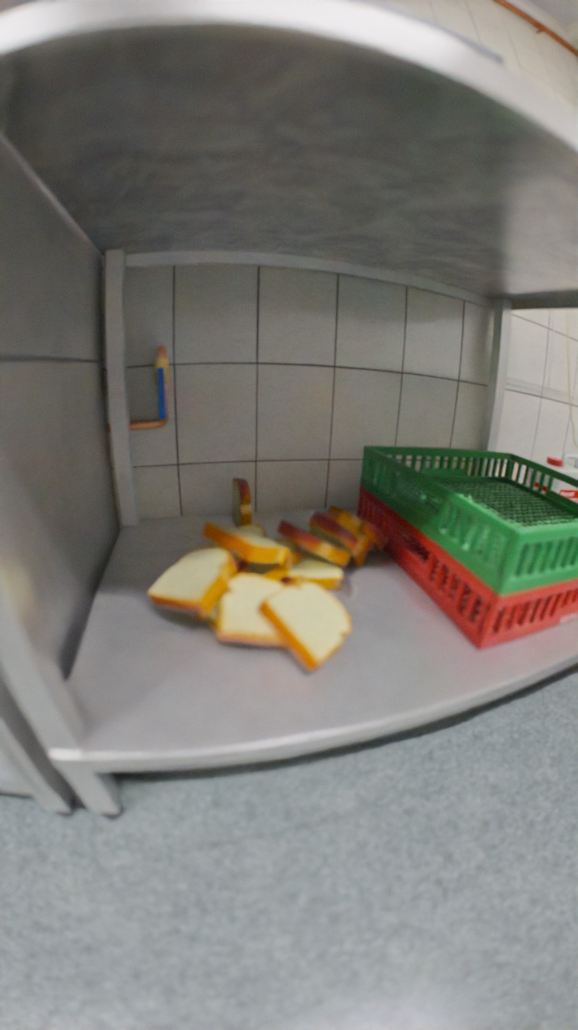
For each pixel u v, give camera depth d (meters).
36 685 0.280
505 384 0.910
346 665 0.476
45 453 0.454
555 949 0.172
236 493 0.842
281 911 0.309
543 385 1.007
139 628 0.535
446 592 0.569
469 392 0.973
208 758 0.356
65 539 0.527
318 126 0.236
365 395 0.925
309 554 0.714
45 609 0.428
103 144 0.239
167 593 0.511
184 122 0.224
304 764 0.527
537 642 0.492
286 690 0.436
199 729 0.377
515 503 0.785
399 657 0.487
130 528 0.869
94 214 0.424
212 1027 0.154
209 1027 0.154
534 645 0.487
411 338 0.877
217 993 0.200
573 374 1.008
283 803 0.463
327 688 0.439
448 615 0.563
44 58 0.083
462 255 0.568
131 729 0.368
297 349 0.845
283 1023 0.163
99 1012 0.146
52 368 0.461
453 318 0.868
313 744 0.378
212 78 0.157
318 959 0.245
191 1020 0.161
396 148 0.259
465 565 0.518
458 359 0.923
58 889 0.294
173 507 0.957
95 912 0.277
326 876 0.354
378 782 0.489
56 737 0.313
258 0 0.065
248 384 0.861
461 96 0.142
